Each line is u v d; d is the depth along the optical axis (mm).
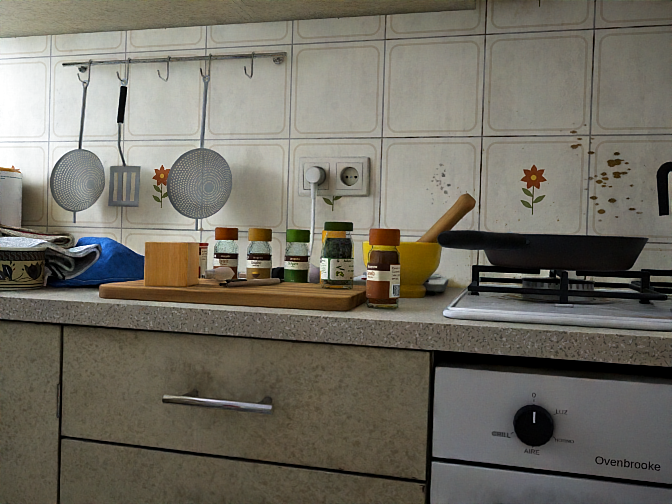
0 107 1586
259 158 1415
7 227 1090
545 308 825
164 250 892
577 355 685
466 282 1304
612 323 718
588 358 683
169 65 1468
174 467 814
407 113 1331
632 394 679
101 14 1389
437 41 1314
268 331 774
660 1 1208
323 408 764
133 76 1492
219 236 1141
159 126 1476
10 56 1578
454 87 1306
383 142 1344
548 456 701
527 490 707
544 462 702
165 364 816
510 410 711
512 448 711
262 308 819
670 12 1204
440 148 1314
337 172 1360
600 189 1238
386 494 745
